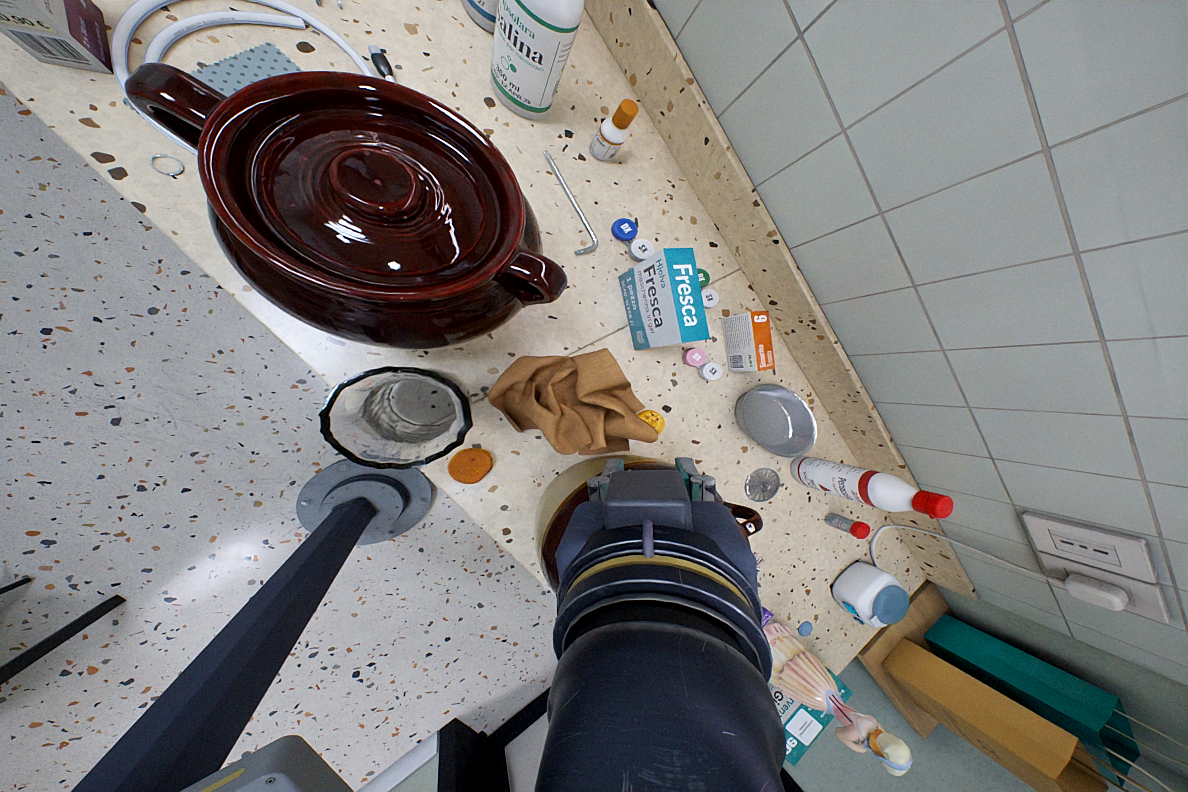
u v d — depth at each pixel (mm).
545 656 1357
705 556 115
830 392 530
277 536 1048
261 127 181
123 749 336
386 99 194
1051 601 509
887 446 522
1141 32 193
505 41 309
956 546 573
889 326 405
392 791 1109
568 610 106
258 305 313
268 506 1037
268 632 487
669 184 449
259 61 305
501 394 379
